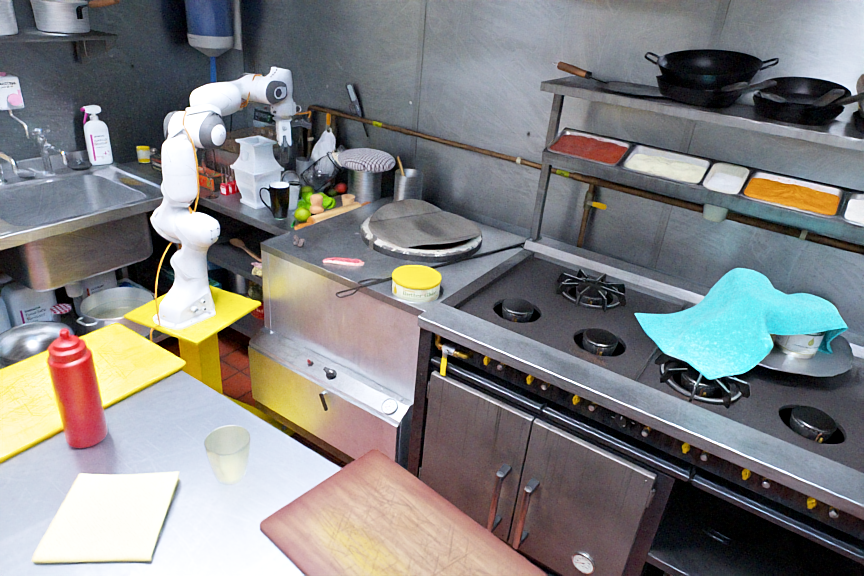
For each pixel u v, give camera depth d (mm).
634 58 2134
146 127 3151
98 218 2418
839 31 1791
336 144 3061
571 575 1854
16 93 2529
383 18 2656
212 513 1143
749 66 1878
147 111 3128
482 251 2375
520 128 2467
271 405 2448
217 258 2861
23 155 2715
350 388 2157
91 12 2755
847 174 1897
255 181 2613
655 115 2158
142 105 3095
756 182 1887
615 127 2251
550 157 2127
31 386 1402
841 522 1392
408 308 1952
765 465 1388
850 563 1669
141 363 1515
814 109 1628
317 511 1154
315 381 2223
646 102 1861
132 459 1246
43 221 2737
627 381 1632
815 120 1686
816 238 1957
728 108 1859
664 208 2248
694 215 2198
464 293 2004
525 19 2305
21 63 2592
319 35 2887
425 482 2097
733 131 2036
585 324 1930
